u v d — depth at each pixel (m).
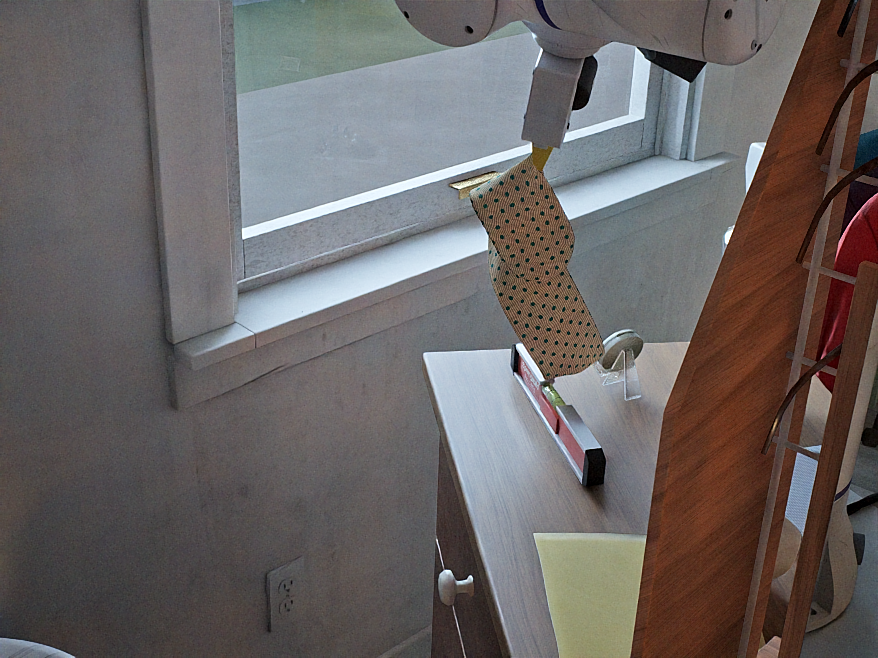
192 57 1.423
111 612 1.668
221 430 1.689
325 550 1.934
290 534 1.863
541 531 1.066
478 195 1.152
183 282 1.530
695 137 2.215
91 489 1.569
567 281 1.195
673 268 2.352
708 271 2.447
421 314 1.864
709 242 2.410
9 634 1.561
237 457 1.728
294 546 1.879
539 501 1.106
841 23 0.555
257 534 1.813
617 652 0.931
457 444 1.185
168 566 1.711
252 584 1.844
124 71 1.389
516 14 0.843
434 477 2.063
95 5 1.336
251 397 1.705
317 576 1.943
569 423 1.153
